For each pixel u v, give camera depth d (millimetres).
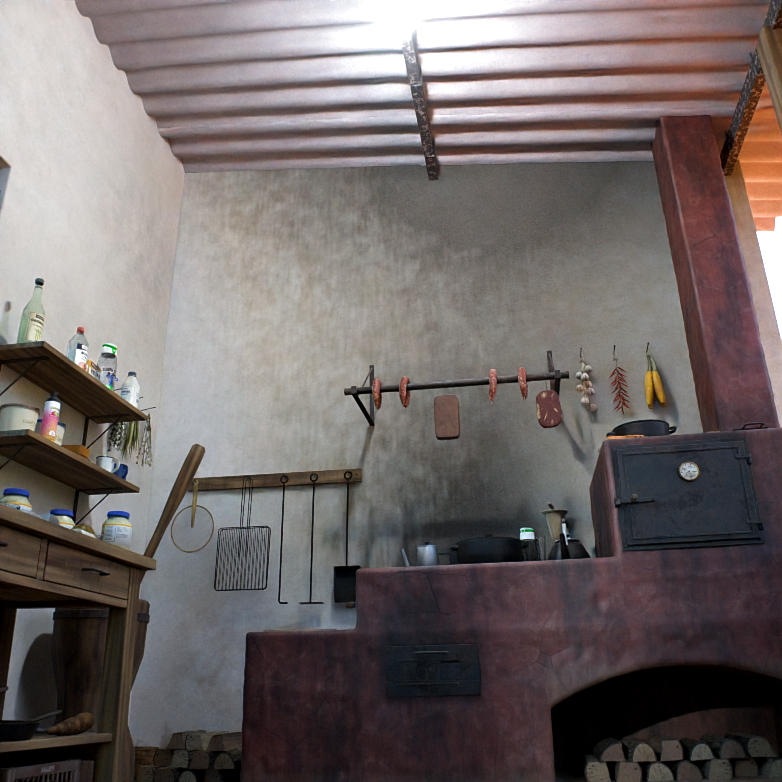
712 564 2612
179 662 3520
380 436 3766
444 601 2723
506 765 2493
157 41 3674
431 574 2766
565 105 3812
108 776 2258
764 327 3638
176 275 4333
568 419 3637
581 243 3972
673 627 2559
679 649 2533
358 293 4086
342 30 3512
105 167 3637
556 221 4045
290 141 4267
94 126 3555
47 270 3103
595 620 2612
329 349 3991
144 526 3768
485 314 3914
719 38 3325
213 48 3653
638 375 3658
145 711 3462
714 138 3657
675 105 3715
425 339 3919
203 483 3809
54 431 2720
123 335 3706
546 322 3841
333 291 4117
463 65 3595
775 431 2743
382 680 2658
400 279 4074
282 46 3593
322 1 3360
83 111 3463
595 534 3350
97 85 3605
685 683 3041
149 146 4133
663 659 2530
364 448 3757
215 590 3619
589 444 3575
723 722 2966
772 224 4549
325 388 3912
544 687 2561
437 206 4206
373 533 3593
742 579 2578
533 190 4140
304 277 4181
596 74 3611
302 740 2628
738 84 3517
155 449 3948
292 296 4149
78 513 3198
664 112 3737
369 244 4189
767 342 3609
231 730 3369
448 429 3277
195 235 4415
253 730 2669
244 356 4062
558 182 4133
